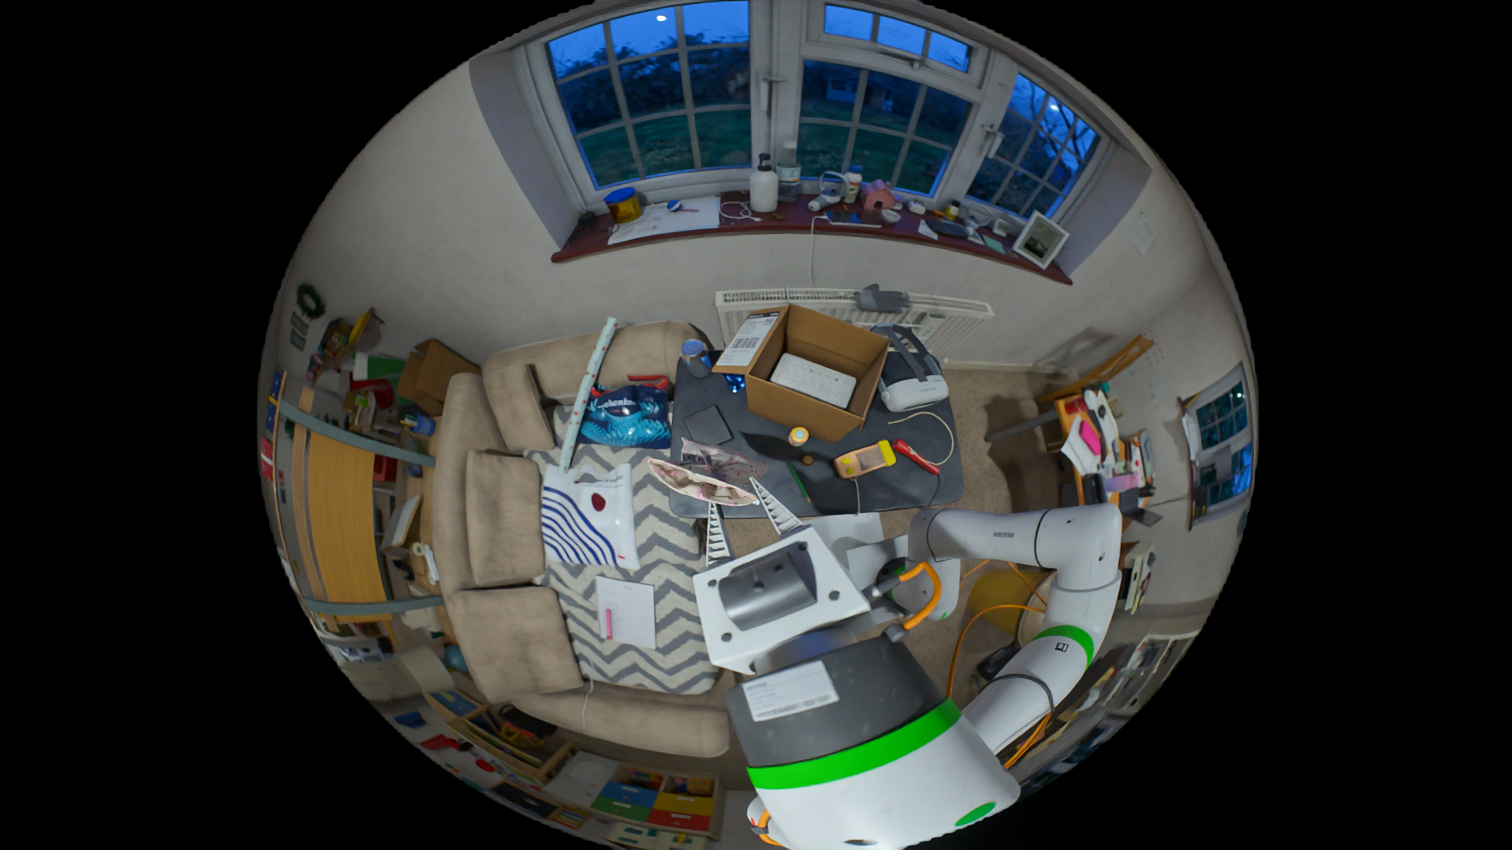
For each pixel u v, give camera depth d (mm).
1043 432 1483
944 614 475
